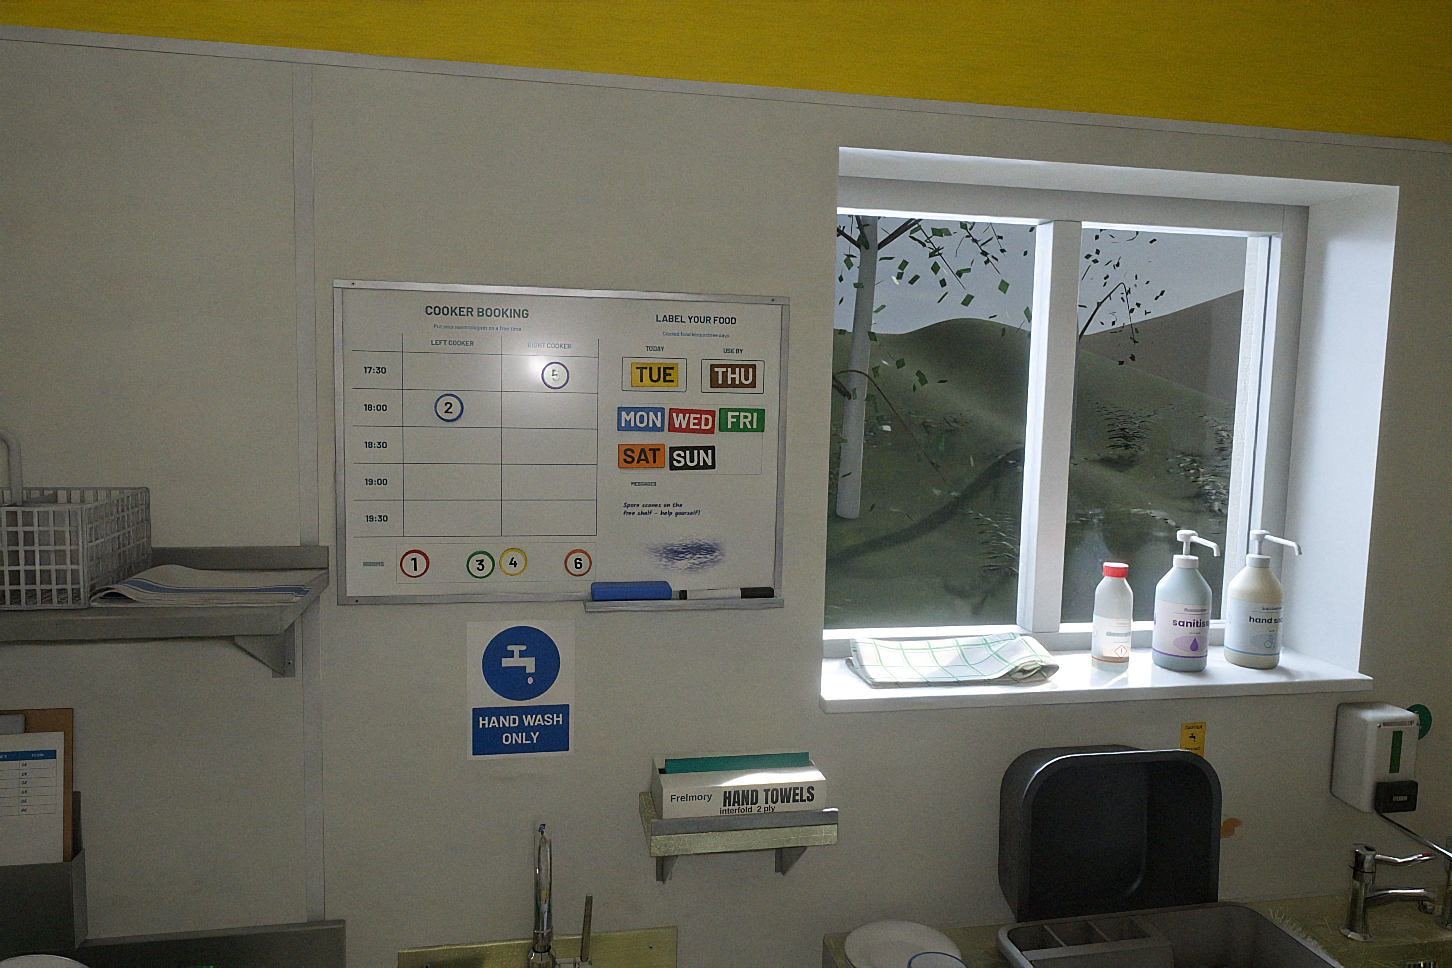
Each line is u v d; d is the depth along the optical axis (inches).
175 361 50.76
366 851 55.00
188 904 53.47
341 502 52.36
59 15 48.43
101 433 50.44
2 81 48.11
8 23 48.06
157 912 53.21
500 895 56.67
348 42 51.00
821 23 55.49
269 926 54.08
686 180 54.76
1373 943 61.21
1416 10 62.48
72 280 49.52
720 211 55.28
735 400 55.99
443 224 52.58
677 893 58.68
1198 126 60.12
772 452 56.69
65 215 49.18
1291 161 61.67
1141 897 63.12
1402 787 63.19
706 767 54.77
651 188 54.44
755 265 55.94
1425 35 62.77
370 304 51.82
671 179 54.60
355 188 51.59
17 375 49.46
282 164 50.82
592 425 54.61
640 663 56.91
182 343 50.74
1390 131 62.96
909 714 60.40
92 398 50.20
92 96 48.90
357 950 55.43
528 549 54.60
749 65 54.96
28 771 50.86
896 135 56.76
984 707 61.30
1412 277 64.12
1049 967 52.81
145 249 50.00
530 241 53.50
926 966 52.63
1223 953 58.33
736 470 56.39
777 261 56.16
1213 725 64.54
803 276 56.53
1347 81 62.04
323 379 52.19
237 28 49.96
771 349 56.10
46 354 49.62
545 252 53.71
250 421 51.72
